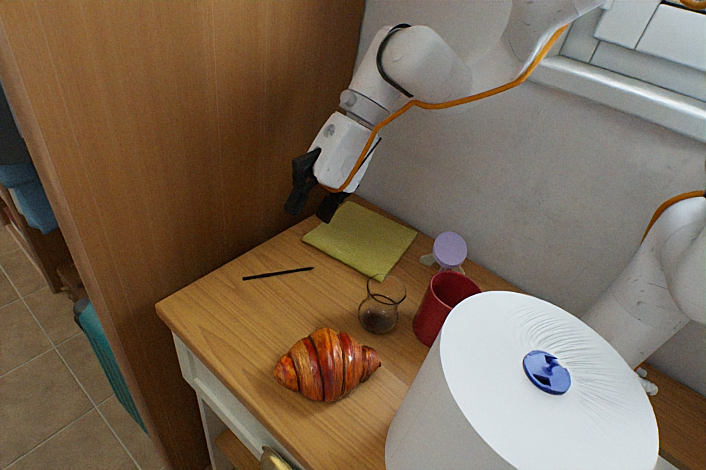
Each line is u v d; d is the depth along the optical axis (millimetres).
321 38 628
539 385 296
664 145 491
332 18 625
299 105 670
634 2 497
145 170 495
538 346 333
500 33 561
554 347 336
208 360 497
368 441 447
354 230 750
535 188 626
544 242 655
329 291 626
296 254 683
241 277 619
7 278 1584
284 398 472
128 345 631
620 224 566
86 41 369
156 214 544
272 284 618
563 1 354
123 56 404
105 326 578
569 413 285
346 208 807
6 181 1055
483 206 701
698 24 466
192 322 537
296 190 557
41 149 387
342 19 645
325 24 619
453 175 714
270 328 551
